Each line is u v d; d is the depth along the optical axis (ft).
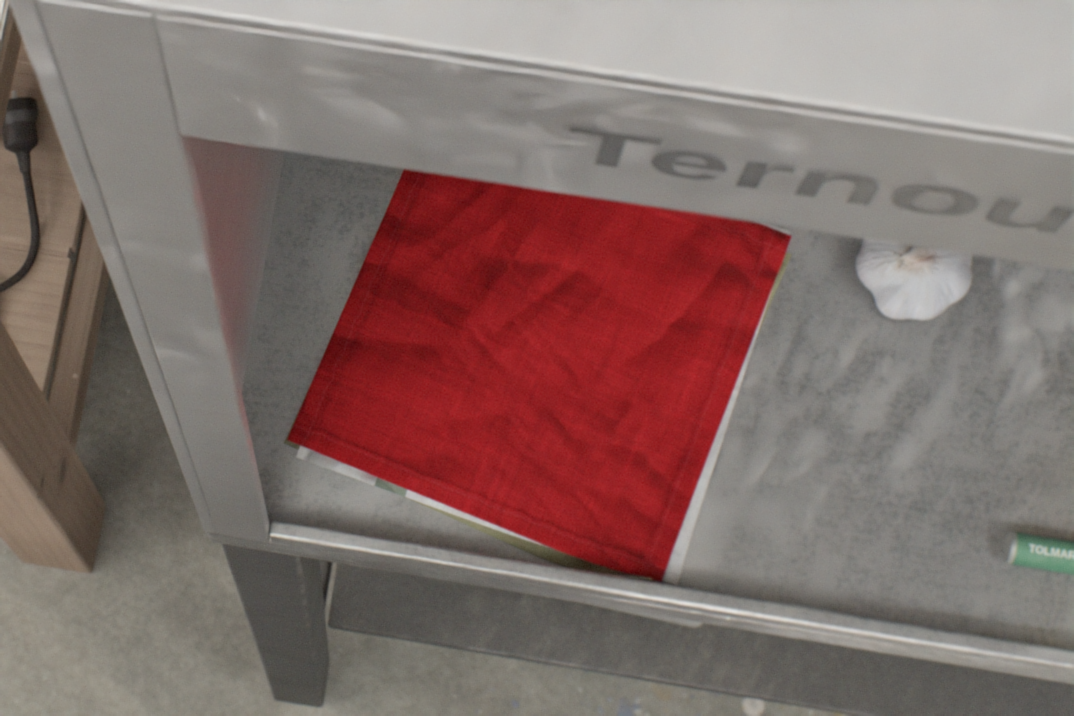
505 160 1.745
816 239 3.763
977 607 3.580
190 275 2.208
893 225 1.737
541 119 1.649
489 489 3.644
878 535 3.618
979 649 3.504
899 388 3.686
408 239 3.769
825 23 1.550
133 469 6.662
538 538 3.618
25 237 6.297
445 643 5.798
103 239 2.139
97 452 6.679
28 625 6.536
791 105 1.545
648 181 1.736
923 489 3.637
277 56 1.618
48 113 6.402
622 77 1.548
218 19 1.571
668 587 3.544
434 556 3.567
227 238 3.125
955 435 3.661
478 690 6.450
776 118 1.571
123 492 6.643
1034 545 3.557
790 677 5.750
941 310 3.633
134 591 6.557
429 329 3.722
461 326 3.722
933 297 3.610
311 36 1.572
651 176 1.724
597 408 3.676
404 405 3.688
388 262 3.759
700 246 3.751
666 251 3.750
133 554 6.589
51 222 6.308
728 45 1.548
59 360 6.255
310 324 3.743
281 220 3.796
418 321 3.726
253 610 4.712
